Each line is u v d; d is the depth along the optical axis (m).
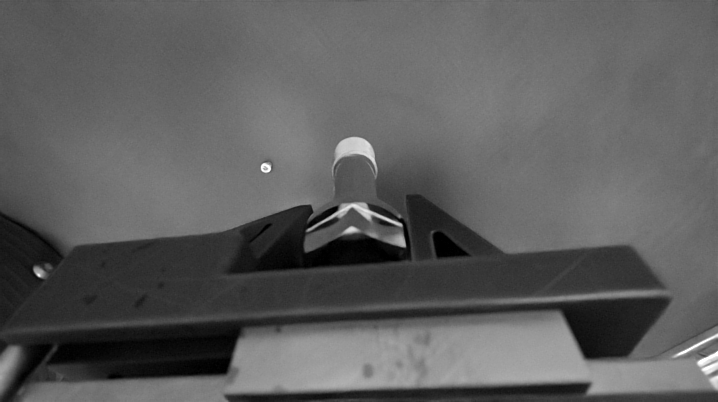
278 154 0.359
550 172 0.372
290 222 0.082
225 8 0.309
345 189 0.094
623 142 0.361
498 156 0.364
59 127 0.345
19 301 0.326
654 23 0.320
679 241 0.407
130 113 0.341
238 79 0.331
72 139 0.350
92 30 0.314
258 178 0.369
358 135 0.353
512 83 0.337
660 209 0.391
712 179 0.378
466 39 0.322
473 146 0.360
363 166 0.107
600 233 0.401
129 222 0.385
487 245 0.078
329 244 0.068
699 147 0.364
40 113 0.340
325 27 0.316
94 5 0.306
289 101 0.340
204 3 0.307
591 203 0.386
